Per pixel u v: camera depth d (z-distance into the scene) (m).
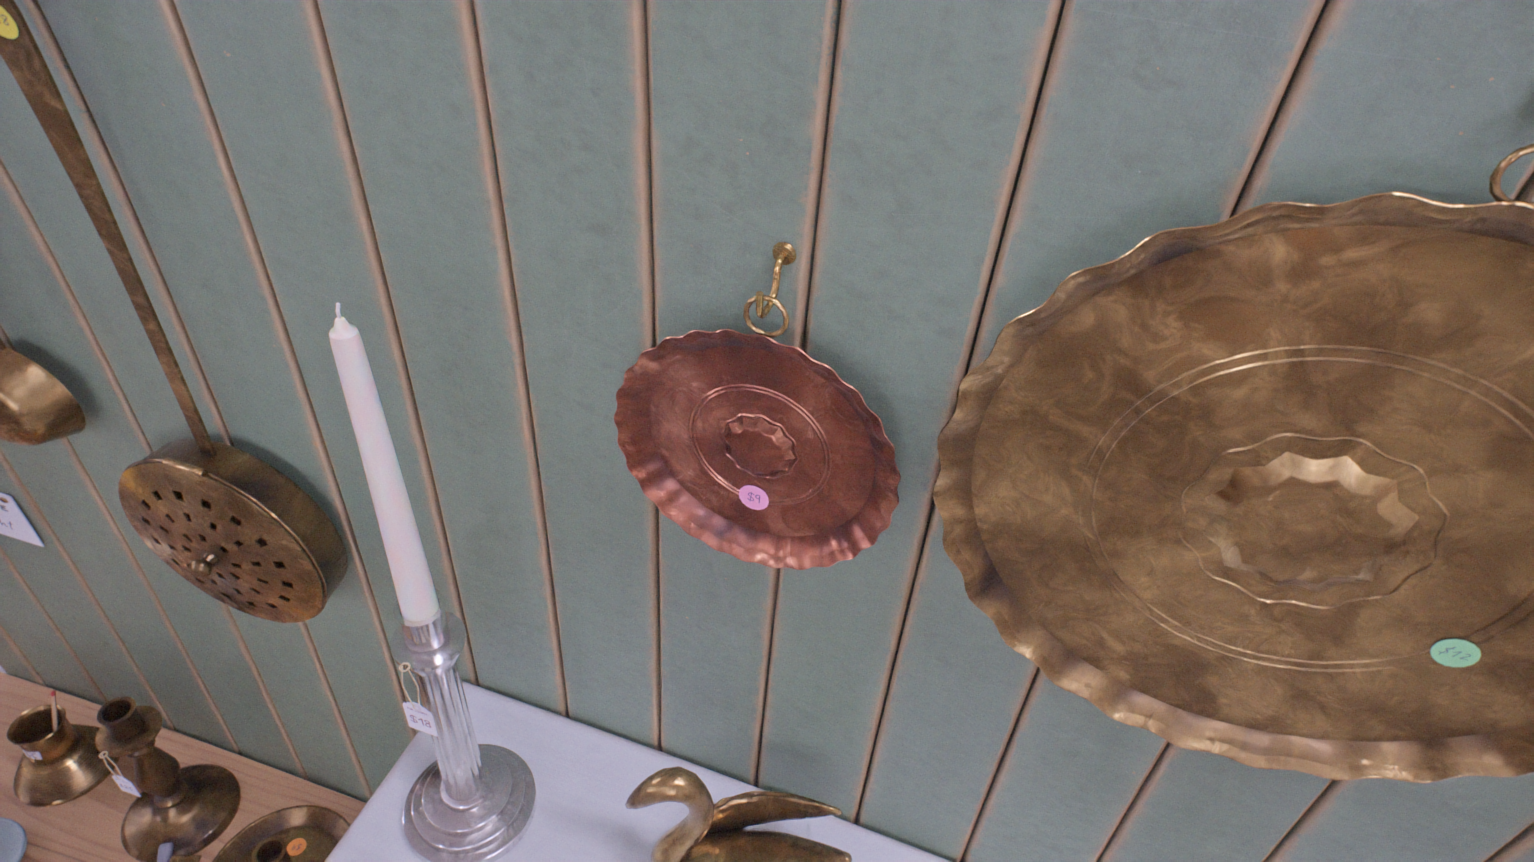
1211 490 0.483
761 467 0.572
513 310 0.600
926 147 0.445
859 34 0.424
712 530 0.617
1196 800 0.668
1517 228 0.369
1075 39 0.398
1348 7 0.363
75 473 0.898
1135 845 0.723
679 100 0.472
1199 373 0.449
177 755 1.194
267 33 0.529
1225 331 0.433
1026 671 0.646
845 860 0.739
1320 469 0.456
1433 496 0.448
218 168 0.603
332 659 0.970
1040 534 0.535
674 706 0.820
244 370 0.722
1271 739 0.567
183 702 1.159
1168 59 0.392
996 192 0.448
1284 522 0.474
